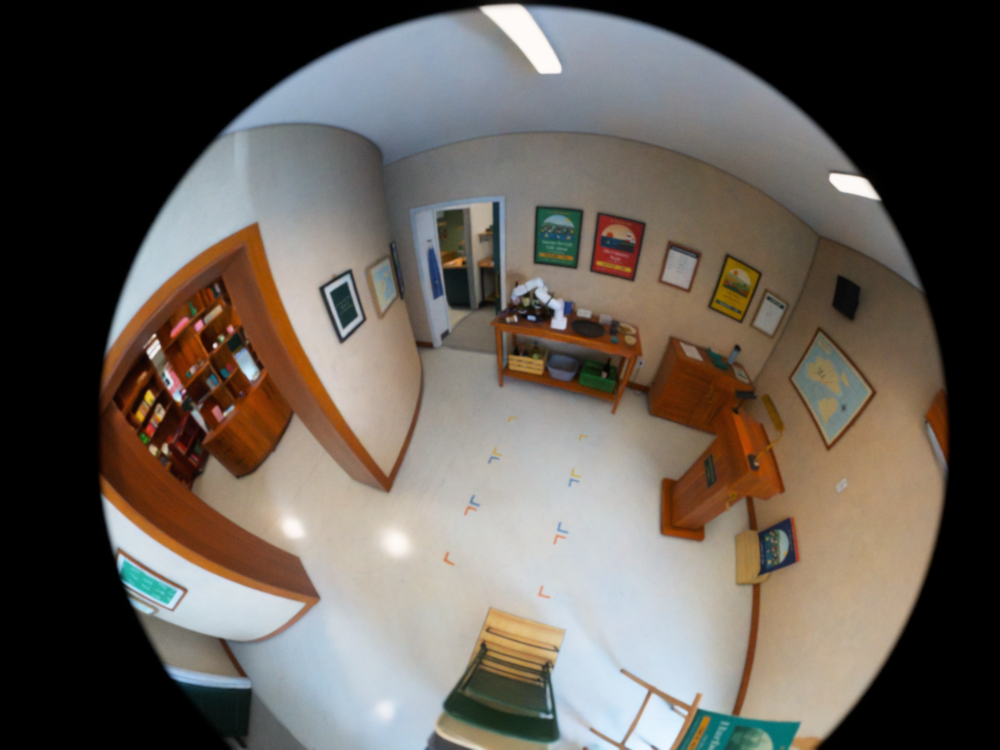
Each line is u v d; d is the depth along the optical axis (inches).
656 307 83.37
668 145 29.90
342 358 49.74
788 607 31.87
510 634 49.25
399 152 43.98
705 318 76.99
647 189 48.91
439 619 54.61
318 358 41.60
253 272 17.56
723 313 70.81
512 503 79.19
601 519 75.68
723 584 56.71
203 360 39.78
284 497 72.23
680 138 22.52
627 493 81.55
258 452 76.89
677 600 56.36
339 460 68.92
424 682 41.28
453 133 37.99
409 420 93.51
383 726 27.60
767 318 61.09
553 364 112.62
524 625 50.91
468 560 66.72
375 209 46.56
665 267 69.23
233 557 24.87
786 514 50.17
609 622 54.67
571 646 50.77
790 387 57.74
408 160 52.99
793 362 55.31
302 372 37.41
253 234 13.22
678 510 69.84
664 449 93.99
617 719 33.56
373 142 27.99
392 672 41.48
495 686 27.48
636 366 108.03
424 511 75.93
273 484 75.13
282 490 74.11
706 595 55.57
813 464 41.85
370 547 66.02
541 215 69.17
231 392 63.31
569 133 39.24
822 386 39.16
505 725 18.29
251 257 15.52
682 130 18.00
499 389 114.30
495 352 134.73
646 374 109.10
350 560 62.04
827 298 29.14
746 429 45.09
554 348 116.35
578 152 45.16
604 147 40.81
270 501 69.65
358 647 44.22
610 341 82.04
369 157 30.49
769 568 45.94
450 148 49.19
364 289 52.47
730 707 24.41
